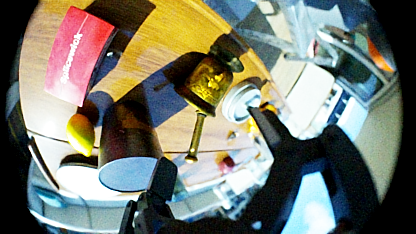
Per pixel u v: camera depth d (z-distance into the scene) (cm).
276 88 42.2
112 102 18.7
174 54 19.9
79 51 8.0
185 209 151.3
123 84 18.2
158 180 8.6
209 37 20.9
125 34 13.6
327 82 167.1
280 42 48.0
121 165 12.0
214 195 204.1
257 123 6.4
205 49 22.2
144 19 13.7
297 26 28.0
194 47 20.9
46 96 8.7
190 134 35.2
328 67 185.1
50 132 11.5
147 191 8.1
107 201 81.3
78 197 55.8
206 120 35.1
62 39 5.4
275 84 39.8
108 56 14.1
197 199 180.2
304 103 206.4
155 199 7.4
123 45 14.5
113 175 12.2
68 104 13.0
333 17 16.7
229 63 19.2
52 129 11.7
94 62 10.1
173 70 21.7
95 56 9.8
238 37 21.5
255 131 51.0
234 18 67.8
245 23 93.5
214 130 40.2
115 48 14.0
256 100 37.2
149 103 23.1
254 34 60.1
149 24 14.6
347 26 13.6
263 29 106.1
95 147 21.2
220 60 19.3
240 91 31.5
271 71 158.7
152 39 16.4
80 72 9.4
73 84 9.5
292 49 43.7
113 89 17.6
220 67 18.3
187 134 34.6
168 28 16.5
